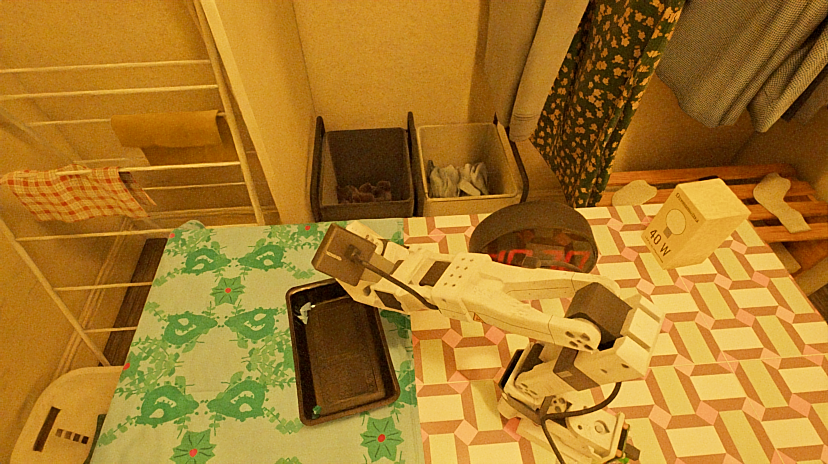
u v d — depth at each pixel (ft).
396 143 4.463
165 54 3.791
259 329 1.769
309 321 1.787
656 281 1.905
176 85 4.037
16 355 3.682
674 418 1.541
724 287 1.883
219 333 1.758
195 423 1.538
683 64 3.308
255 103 2.285
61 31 3.563
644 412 1.555
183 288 1.893
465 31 3.833
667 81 3.473
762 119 2.679
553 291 1.045
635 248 2.021
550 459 1.461
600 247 2.026
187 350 1.712
